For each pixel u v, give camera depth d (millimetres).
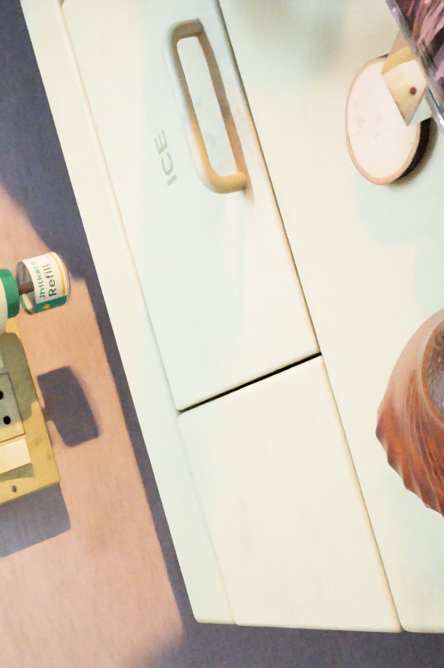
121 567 799
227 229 530
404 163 389
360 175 424
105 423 813
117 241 651
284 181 473
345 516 493
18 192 812
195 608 677
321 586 528
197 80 521
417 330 412
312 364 489
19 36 835
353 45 409
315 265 467
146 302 636
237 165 507
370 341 444
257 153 490
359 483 482
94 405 811
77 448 799
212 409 590
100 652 780
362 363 453
